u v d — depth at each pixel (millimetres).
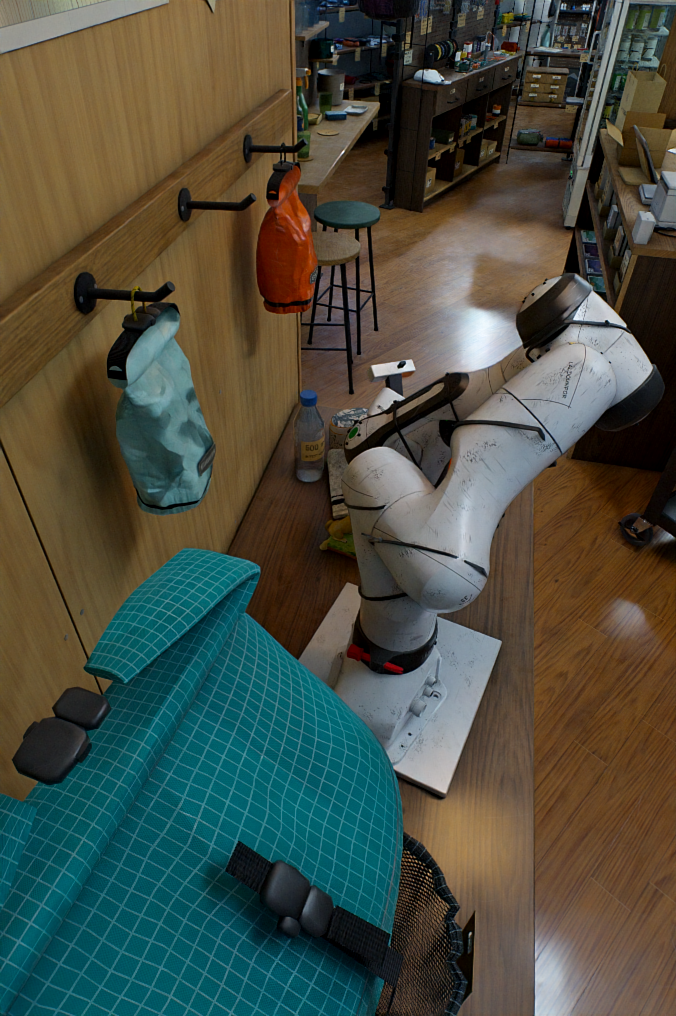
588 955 1432
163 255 824
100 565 791
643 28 3791
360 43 5364
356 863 384
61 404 658
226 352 1104
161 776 359
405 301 3709
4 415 576
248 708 403
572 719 1842
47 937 288
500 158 5763
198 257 930
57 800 320
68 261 611
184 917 328
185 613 358
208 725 385
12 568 622
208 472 747
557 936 1457
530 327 831
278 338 1406
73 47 589
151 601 360
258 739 395
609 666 1971
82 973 298
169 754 367
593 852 1586
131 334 621
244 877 329
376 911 377
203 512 1117
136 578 896
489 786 949
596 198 3164
